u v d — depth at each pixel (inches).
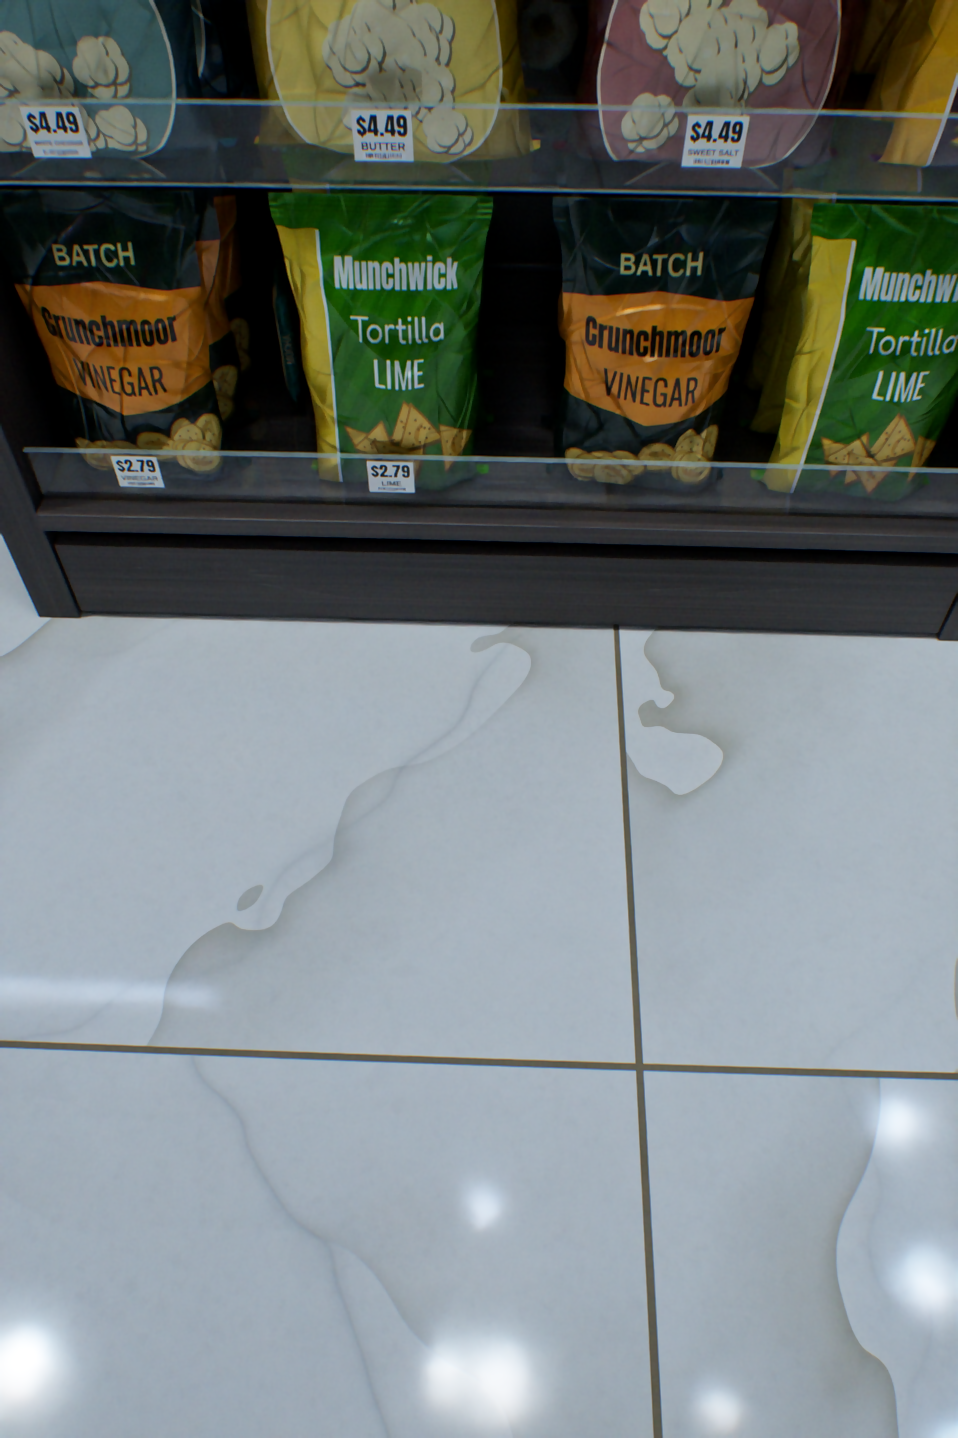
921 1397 24.85
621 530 35.72
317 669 38.63
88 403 34.28
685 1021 30.53
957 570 36.88
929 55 25.97
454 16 25.14
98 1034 30.26
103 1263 26.61
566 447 35.44
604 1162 28.15
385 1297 26.17
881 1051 29.99
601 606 38.84
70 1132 28.58
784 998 30.96
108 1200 27.53
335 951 31.86
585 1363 25.30
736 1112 28.95
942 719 37.27
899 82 28.62
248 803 35.08
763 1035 30.28
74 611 39.85
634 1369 25.23
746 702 37.72
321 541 37.50
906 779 35.70
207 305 34.80
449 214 30.14
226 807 34.98
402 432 34.18
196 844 34.12
